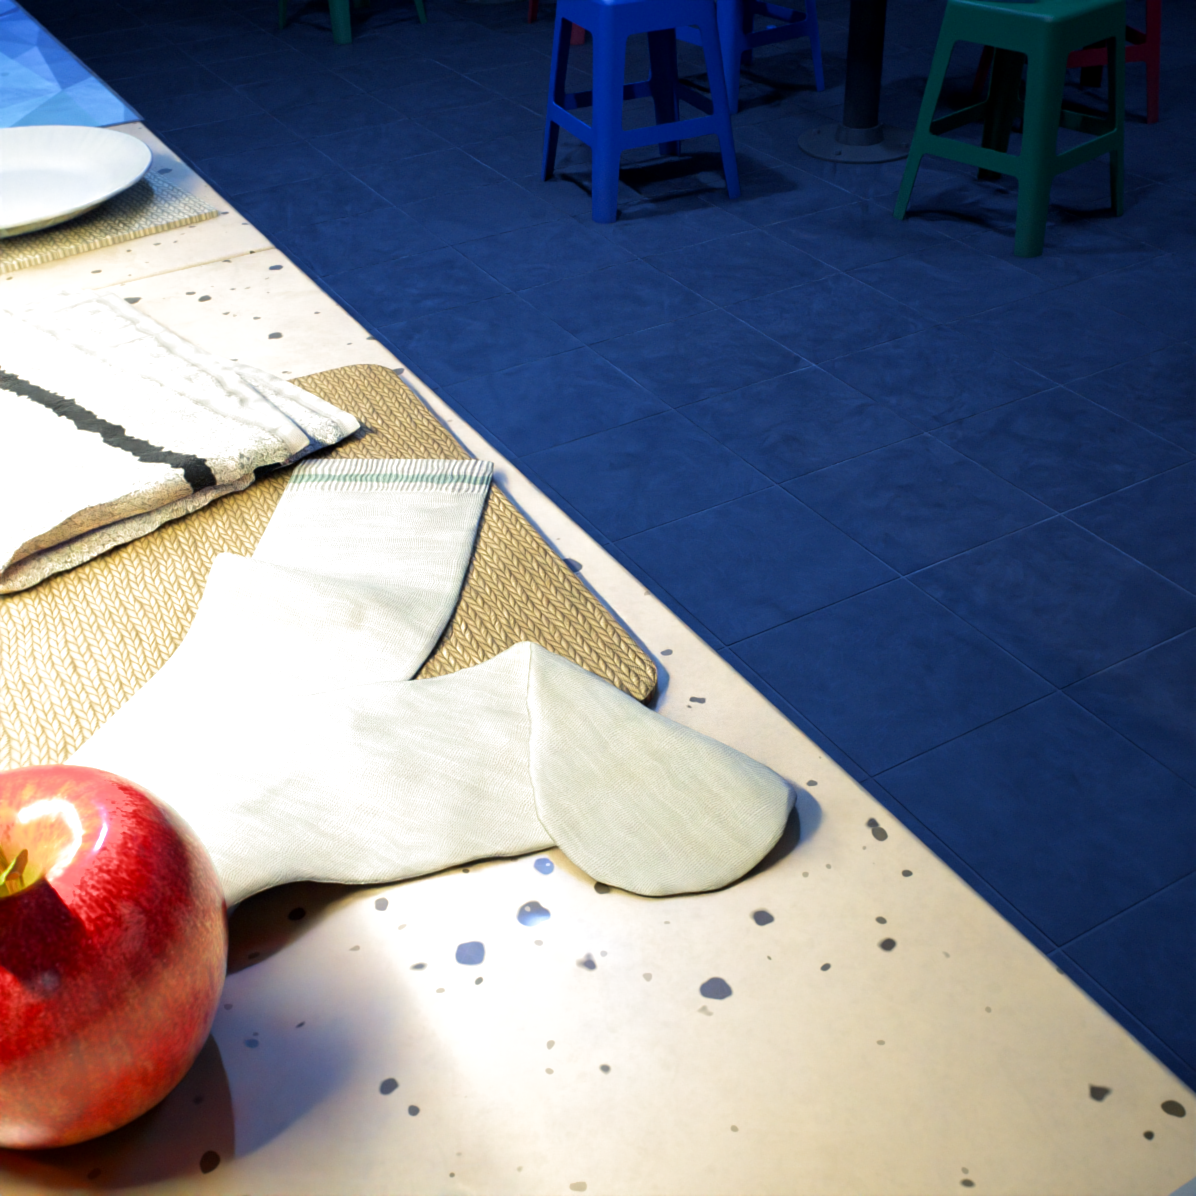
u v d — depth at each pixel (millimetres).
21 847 306
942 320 2635
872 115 3399
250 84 4102
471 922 371
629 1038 340
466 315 2731
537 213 3166
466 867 387
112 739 427
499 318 2714
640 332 2641
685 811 392
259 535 522
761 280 2817
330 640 458
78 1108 294
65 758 424
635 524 2100
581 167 3407
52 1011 281
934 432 2292
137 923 292
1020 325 2605
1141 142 3407
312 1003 351
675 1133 318
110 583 500
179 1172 315
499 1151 316
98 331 657
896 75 3940
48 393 593
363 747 416
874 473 2194
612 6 2900
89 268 751
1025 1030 337
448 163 3467
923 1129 317
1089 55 3410
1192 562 1967
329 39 4492
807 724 1719
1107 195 3128
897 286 2769
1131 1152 310
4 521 498
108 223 794
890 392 2410
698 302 2742
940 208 3101
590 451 2283
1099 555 1990
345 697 435
